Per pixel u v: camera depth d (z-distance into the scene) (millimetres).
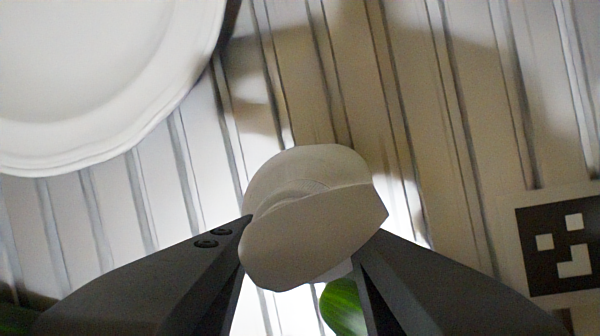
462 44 277
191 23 256
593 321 275
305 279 113
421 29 279
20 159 271
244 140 299
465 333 70
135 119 260
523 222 277
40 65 305
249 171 299
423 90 281
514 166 276
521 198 277
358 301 262
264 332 304
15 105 288
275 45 293
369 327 120
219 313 116
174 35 259
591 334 275
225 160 301
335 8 286
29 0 304
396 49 282
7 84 298
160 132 307
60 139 271
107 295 81
